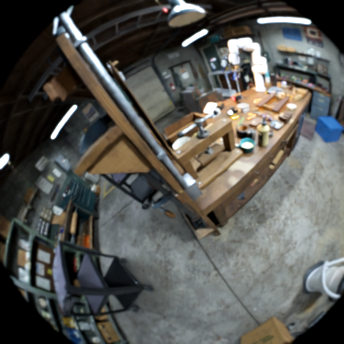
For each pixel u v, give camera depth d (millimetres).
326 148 809
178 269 1019
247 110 740
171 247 1227
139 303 791
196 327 433
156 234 1415
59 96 93
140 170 252
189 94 2294
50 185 1512
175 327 471
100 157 189
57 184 1771
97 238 1811
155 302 780
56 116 1639
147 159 234
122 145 201
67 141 2807
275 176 1161
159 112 4086
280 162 1067
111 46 894
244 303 498
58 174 1923
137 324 517
